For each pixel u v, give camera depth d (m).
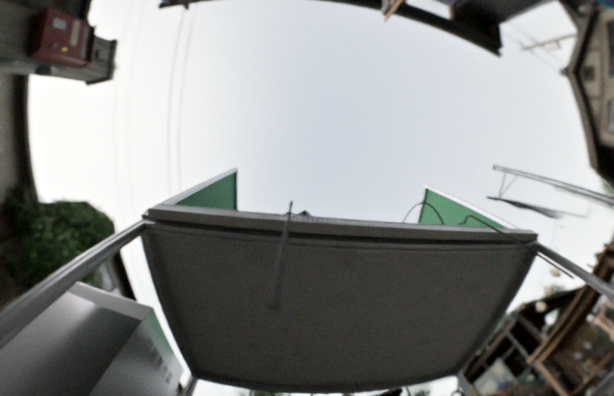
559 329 0.823
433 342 0.722
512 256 0.585
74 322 0.482
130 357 0.501
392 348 0.718
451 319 0.676
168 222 0.526
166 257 0.576
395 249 0.529
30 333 0.341
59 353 0.347
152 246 0.551
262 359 0.735
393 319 0.657
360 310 0.637
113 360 0.421
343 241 0.517
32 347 0.304
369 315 0.646
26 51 0.386
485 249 0.539
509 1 0.935
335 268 0.580
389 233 0.524
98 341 0.459
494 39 1.413
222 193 1.263
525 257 0.591
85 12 0.649
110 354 0.435
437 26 1.479
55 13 0.394
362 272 0.586
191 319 0.664
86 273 0.298
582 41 1.533
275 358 0.730
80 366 0.348
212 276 0.594
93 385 0.317
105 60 0.948
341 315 0.643
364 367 0.762
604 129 1.659
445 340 0.724
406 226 0.542
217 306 0.636
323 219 0.540
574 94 2.131
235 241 0.518
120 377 0.426
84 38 0.643
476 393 2.907
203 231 0.510
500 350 3.730
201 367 0.784
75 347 0.397
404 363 0.767
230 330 0.675
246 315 0.646
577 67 1.955
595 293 0.750
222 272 0.588
